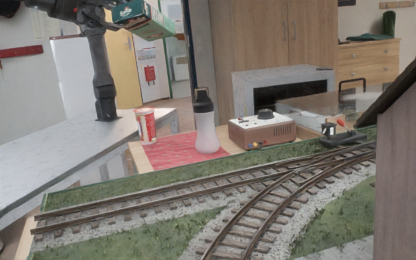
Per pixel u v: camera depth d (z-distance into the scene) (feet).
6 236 7.538
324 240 1.573
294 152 2.653
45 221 1.957
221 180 2.277
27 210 2.791
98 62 4.832
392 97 0.944
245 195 2.039
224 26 10.128
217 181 2.228
